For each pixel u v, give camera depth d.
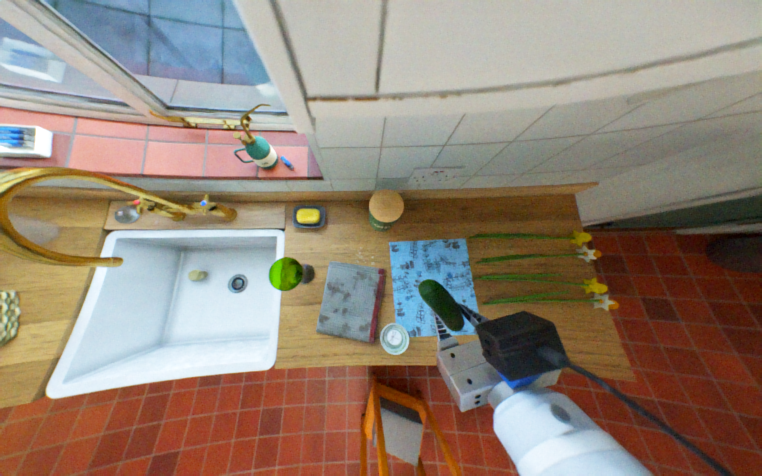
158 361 0.730
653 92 0.359
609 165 0.597
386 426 1.188
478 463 1.375
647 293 1.576
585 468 0.193
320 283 0.699
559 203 0.753
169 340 0.887
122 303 0.760
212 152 0.617
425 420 1.411
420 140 0.441
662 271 1.605
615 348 0.664
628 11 0.122
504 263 0.711
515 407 0.230
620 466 0.193
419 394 1.395
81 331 0.687
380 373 1.462
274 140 0.626
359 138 0.430
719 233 1.658
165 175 0.604
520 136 0.445
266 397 1.439
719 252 1.587
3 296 0.680
